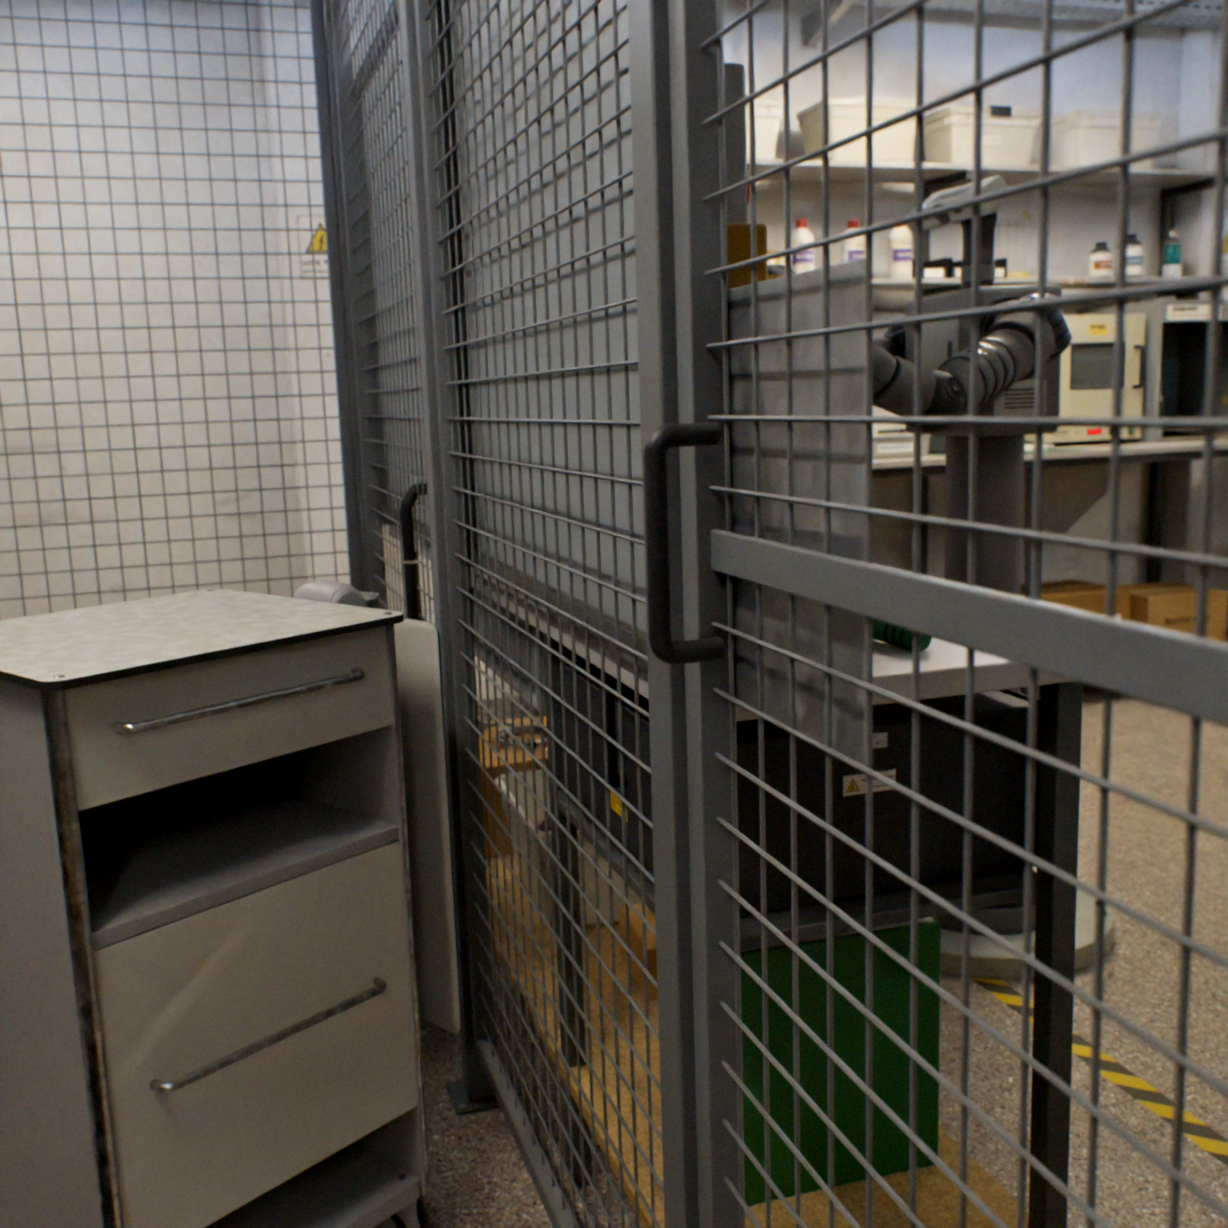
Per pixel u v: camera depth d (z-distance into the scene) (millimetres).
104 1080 1309
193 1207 1412
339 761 1655
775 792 849
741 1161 982
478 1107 2038
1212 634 4695
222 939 1411
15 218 3801
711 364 900
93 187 3854
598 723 1513
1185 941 491
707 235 884
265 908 1451
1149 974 2425
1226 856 3008
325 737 1494
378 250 2392
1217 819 3261
